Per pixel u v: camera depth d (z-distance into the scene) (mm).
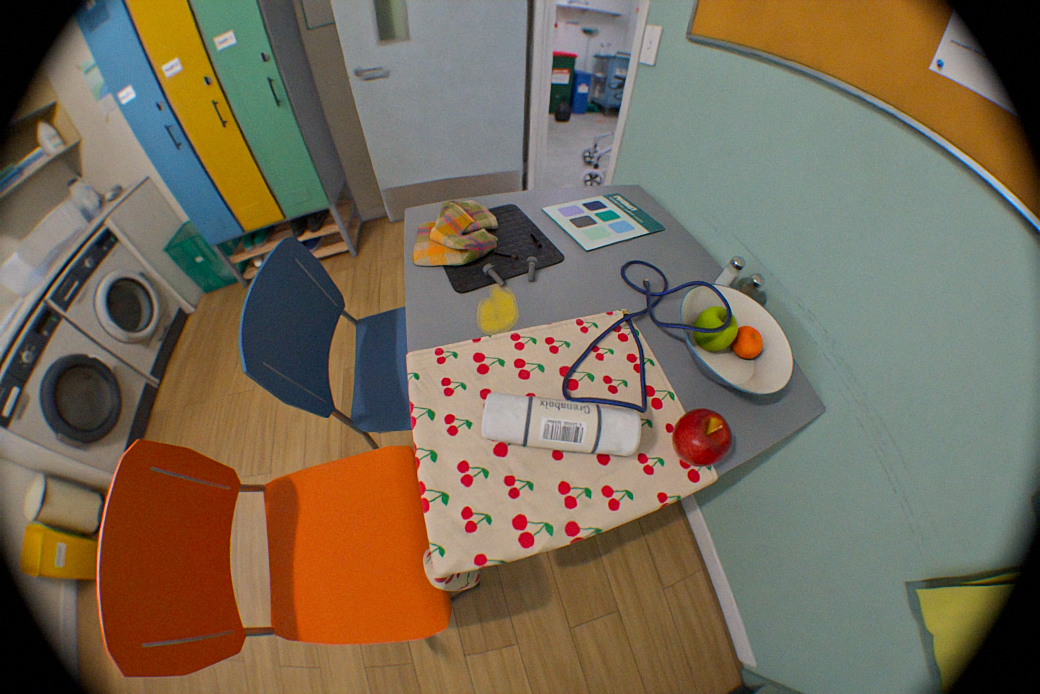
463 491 352
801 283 450
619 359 468
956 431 183
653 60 602
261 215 1283
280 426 1104
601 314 522
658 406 421
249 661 556
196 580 296
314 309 643
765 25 295
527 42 1290
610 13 2933
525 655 694
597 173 2124
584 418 342
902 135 189
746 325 487
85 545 506
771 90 365
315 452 1054
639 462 374
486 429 347
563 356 470
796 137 362
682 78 553
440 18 1016
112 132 713
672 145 683
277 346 484
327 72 1136
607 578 836
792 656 424
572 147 2890
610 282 571
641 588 809
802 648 402
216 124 831
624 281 575
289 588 451
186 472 366
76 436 556
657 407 420
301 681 560
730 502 730
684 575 821
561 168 2522
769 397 427
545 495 351
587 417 343
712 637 680
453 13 1009
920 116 148
